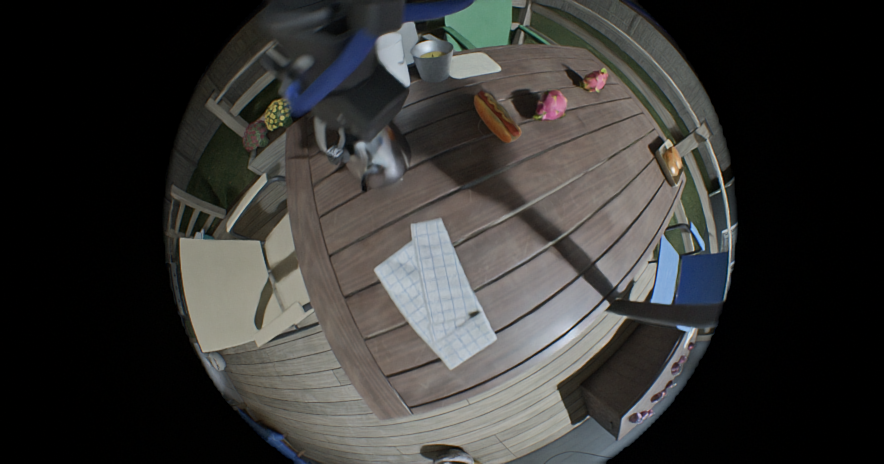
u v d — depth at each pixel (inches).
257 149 34.06
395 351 11.34
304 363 33.78
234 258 18.05
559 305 11.96
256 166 32.77
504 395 32.74
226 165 52.69
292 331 23.05
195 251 9.42
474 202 13.93
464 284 12.17
